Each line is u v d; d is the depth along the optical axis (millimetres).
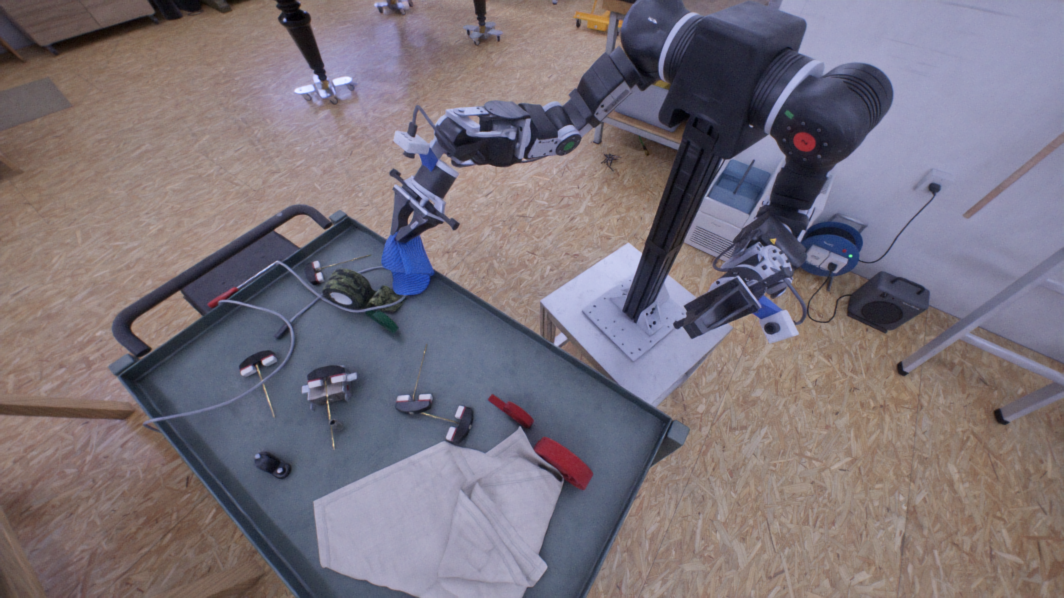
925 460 1333
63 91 2728
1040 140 1179
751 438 1369
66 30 3023
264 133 2443
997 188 1246
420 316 651
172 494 1228
